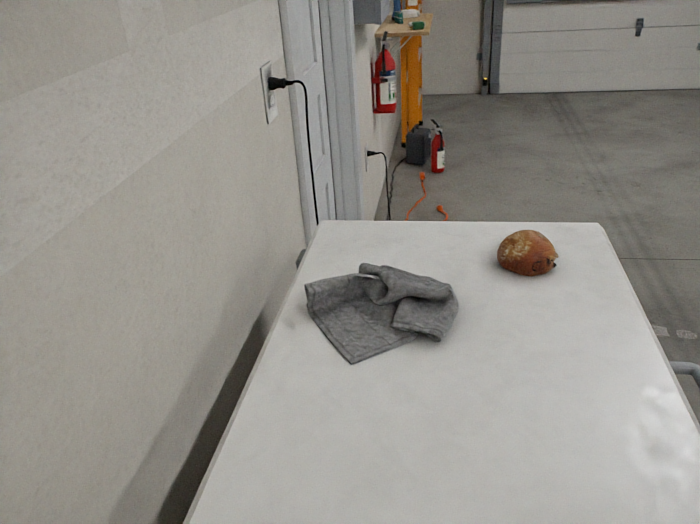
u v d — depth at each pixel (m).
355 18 2.453
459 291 1.012
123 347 0.752
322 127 2.358
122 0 0.732
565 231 1.180
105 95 0.700
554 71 5.281
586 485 0.654
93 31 0.675
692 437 0.703
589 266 1.058
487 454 0.700
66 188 0.632
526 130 4.473
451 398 0.786
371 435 0.737
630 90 5.270
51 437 0.617
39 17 0.586
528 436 0.720
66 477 0.643
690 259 2.697
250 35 1.201
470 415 0.757
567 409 0.756
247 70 1.188
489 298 0.988
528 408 0.761
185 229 0.922
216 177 1.041
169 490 0.887
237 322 1.162
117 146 0.728
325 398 0.801
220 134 1.055
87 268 0.673
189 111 0.927
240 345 1.182
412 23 3.133
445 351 0.873
